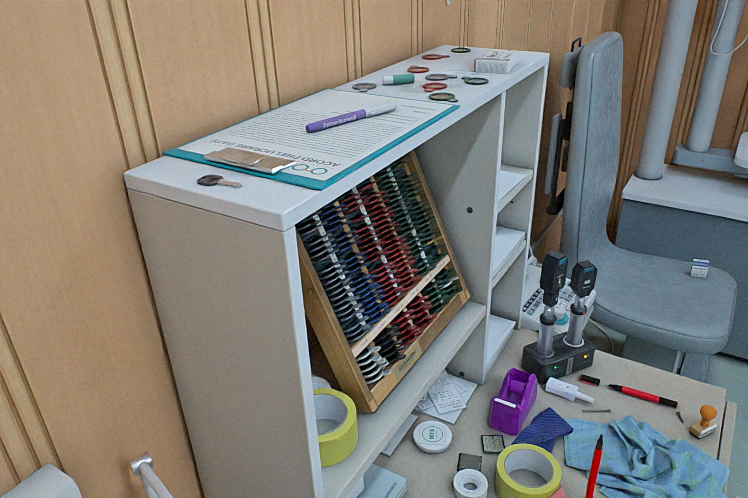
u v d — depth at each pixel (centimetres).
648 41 258.5
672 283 197.4
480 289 112.9
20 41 53.1
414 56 111.7
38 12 53.9
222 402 73.5
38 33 54.3
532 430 110.7
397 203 99.9
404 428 113.2
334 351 86.1
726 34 213.2
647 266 207.6
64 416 66.0
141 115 65.6
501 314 139.7
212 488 85.7
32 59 54.4
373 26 100.2
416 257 104.6
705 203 220.5
